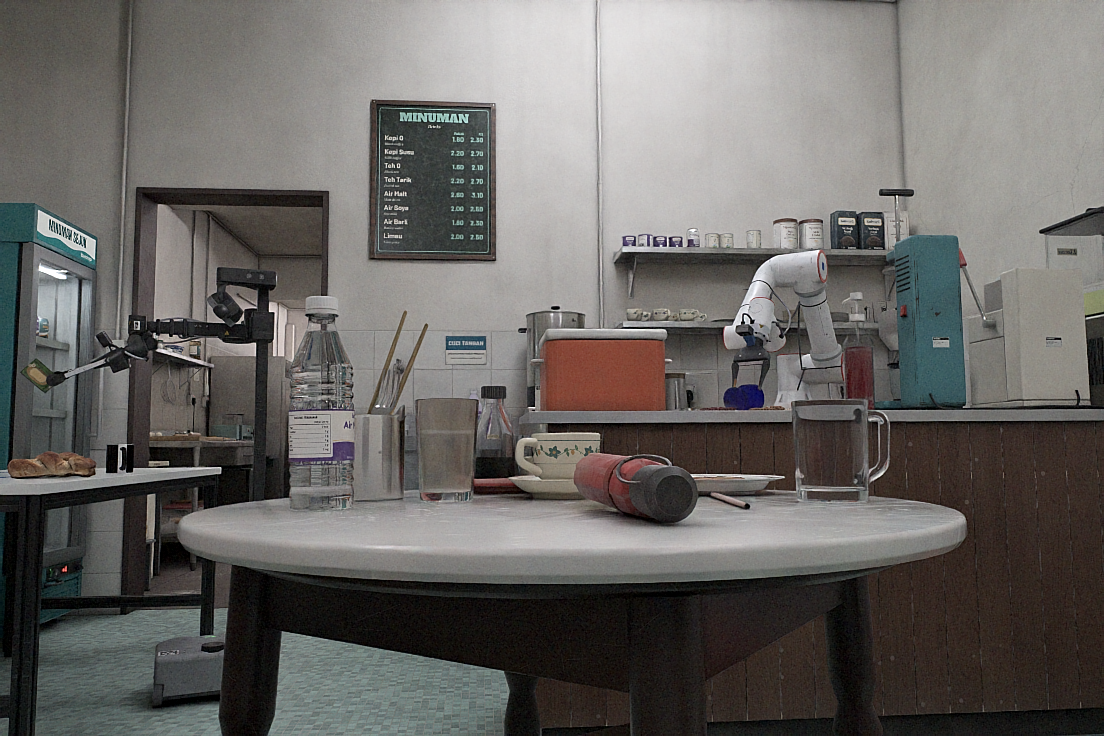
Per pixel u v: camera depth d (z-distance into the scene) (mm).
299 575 632
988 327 2589
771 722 2281
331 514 792
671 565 526
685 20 4673
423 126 4480
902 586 2315
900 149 4719
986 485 2362
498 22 4576
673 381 4246
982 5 3978
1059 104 3450
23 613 2032
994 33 3885
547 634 632
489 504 909
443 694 2775
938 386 2449
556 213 4511
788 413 2313
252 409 7980
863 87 4732
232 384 7984
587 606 614
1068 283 2503
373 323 4373
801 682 2267
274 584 807
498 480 1092
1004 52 3811
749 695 2252
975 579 2336
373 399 992
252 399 7988
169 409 6990
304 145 4423
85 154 4318
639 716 567
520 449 997
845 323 4320
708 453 2300
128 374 4236
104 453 4192
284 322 11685
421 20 4539
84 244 4058
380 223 4414
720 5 4699
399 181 4443
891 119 4730
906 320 2510
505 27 4577
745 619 688
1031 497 2371
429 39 4533
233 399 7972
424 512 808
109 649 3423
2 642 3559
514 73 4559
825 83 4714
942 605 2321
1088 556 2371
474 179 4479
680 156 4601
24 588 2037
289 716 2560
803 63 4713
